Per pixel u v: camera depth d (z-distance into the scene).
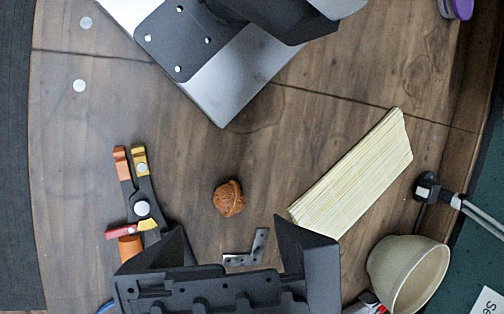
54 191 0.267
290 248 0.171
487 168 0.461
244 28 0.284
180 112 0.301
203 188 0.339
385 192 0.491
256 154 0.356
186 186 0.329
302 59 0.343
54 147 0.255
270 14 0.161
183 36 0.252
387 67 0.407
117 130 0.278
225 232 0.370
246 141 0.345
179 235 0.207
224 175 0.346
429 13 0.416
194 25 0.253
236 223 0.373
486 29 0.448
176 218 0.336
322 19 0.147
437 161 0.543
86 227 0.292
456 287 0.495
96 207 0.291
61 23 0.225
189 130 0.311
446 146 0.536
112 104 0.269
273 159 0.368
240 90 0.303
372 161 0.440
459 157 0.510
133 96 0.275
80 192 0.279
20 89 0.886
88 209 0.287
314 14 0.150
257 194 0.374
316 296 0.149
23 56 0.858
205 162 0.330
